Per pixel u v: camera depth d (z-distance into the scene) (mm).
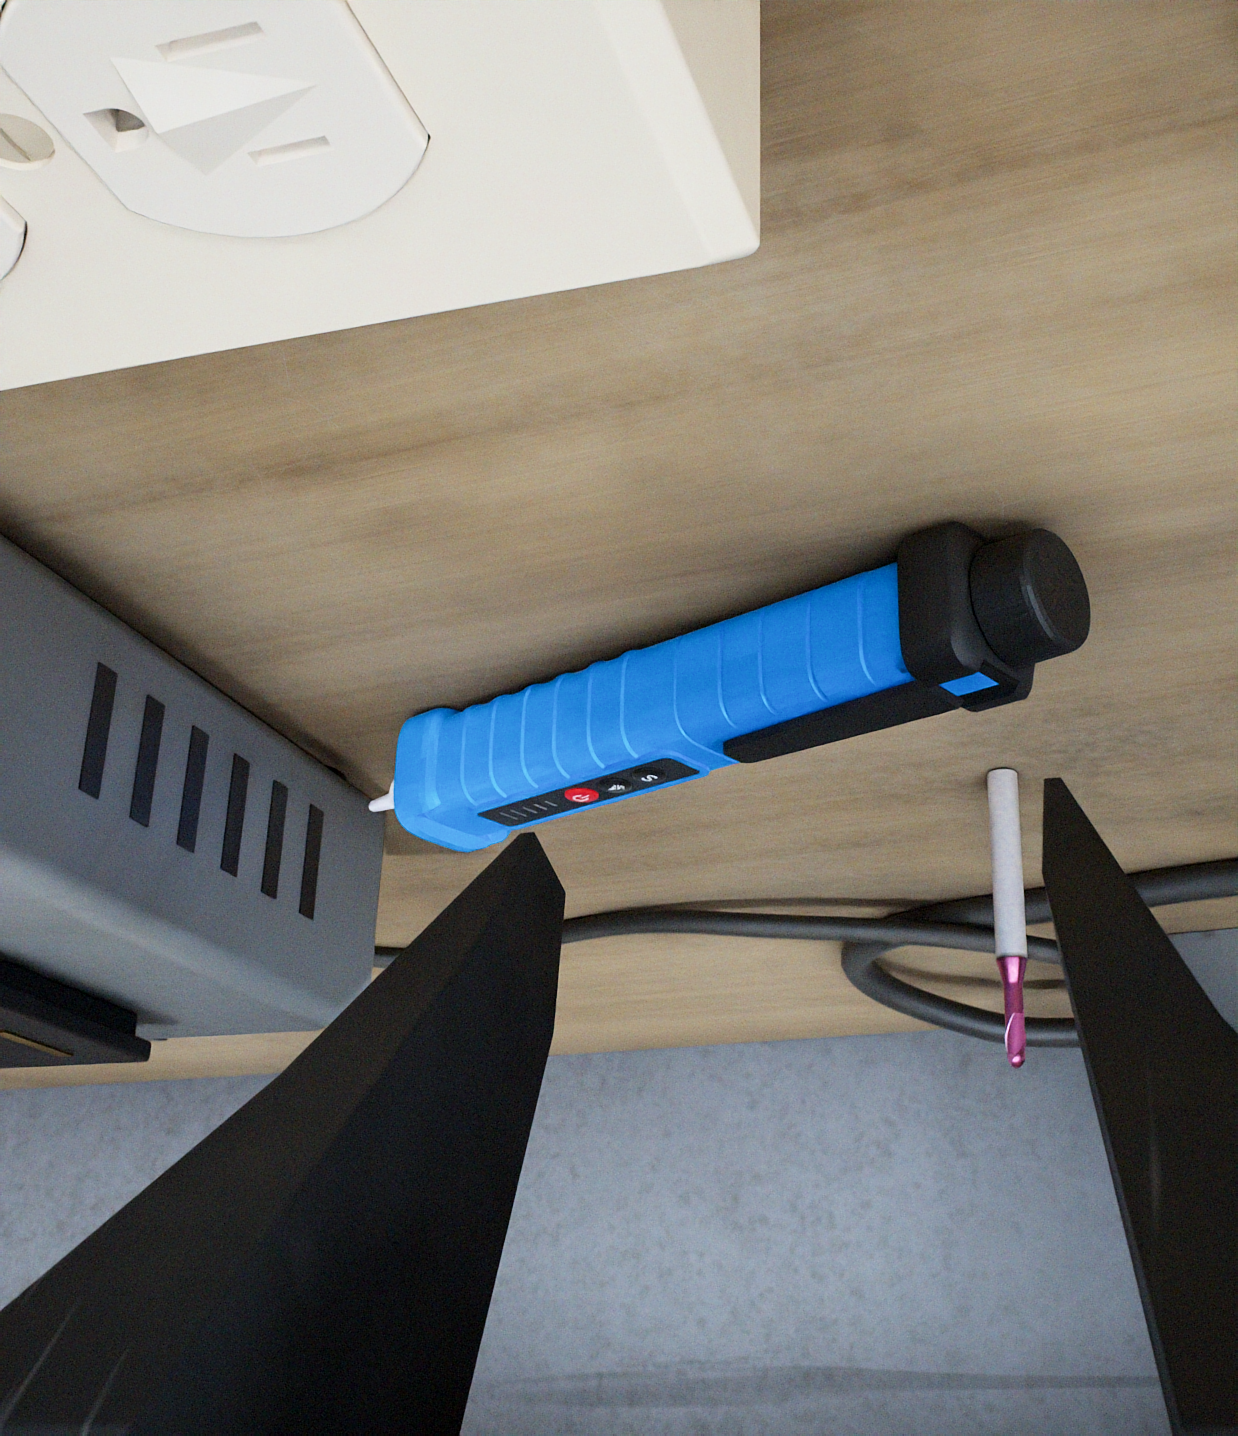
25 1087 723
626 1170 608
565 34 133
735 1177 591
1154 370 235
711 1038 599
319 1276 140
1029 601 260
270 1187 139
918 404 245
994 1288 544
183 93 138
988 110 192
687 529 279
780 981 528
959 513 272
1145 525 273
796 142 197
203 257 160
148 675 309
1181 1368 103
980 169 200
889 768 369
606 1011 569
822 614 283
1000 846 360
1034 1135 556
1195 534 275
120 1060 345
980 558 267
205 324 169
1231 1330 104
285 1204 136
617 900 459
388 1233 150
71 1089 721
